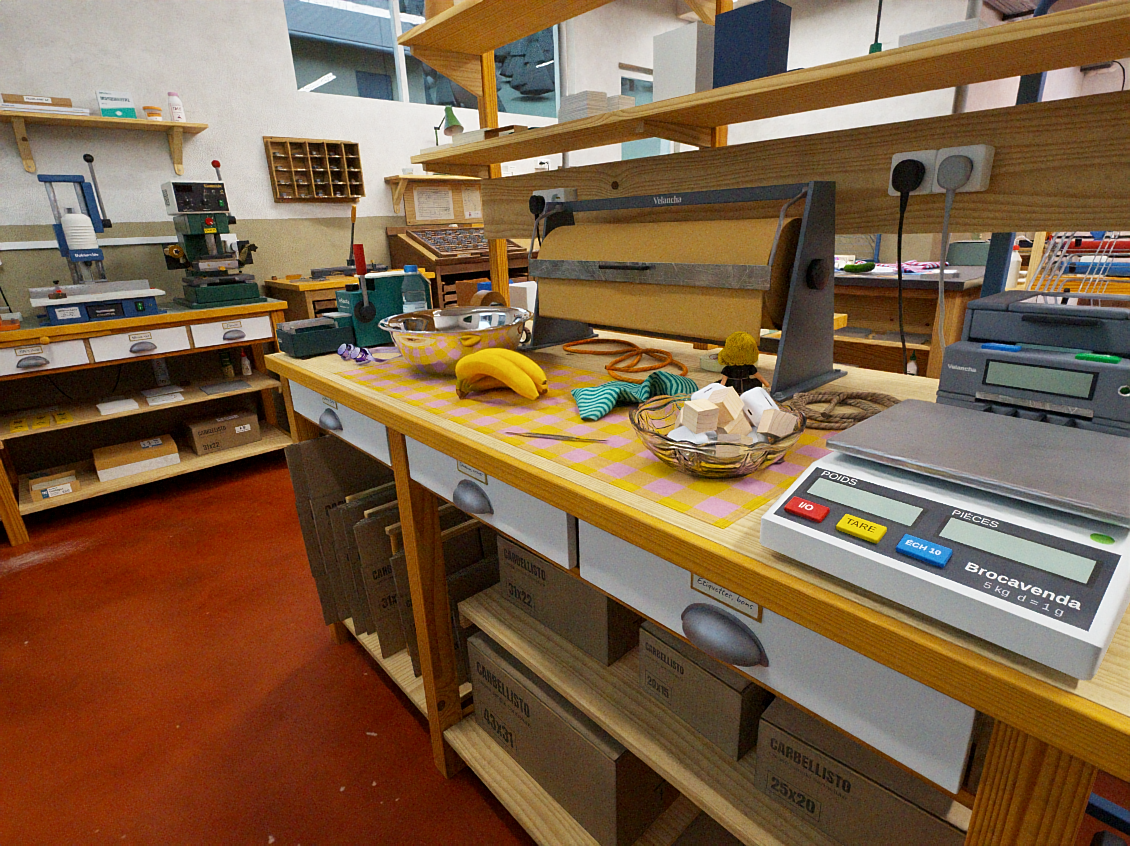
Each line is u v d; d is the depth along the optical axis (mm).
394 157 3837
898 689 482
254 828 1263
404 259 3811
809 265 999
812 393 1007
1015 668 405
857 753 726
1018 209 901
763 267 971
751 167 1200
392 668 1508
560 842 1068
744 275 1000
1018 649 402
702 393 808
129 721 1557
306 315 3147
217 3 3057
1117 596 390
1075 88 7055
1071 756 400
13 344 2345
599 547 731
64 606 2062
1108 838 983
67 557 2382
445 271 3600
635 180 1424
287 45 3305
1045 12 904
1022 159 884
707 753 884
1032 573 419
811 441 817
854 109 5167
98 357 2543
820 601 487
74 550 2434
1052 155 858
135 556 2369
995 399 715
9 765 1440
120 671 1739
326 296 3160
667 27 5197
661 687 967
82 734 1522
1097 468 491
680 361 1308
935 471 510
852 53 5076
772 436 733
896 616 460
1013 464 505
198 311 2731
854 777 710
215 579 2187
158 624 1945
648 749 895
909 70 809
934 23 4608
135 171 2980
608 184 1489
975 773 470
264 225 3418
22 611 2043
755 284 989
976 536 457
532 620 1197
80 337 2478
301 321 1514
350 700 1597
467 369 1034
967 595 419
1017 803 433
